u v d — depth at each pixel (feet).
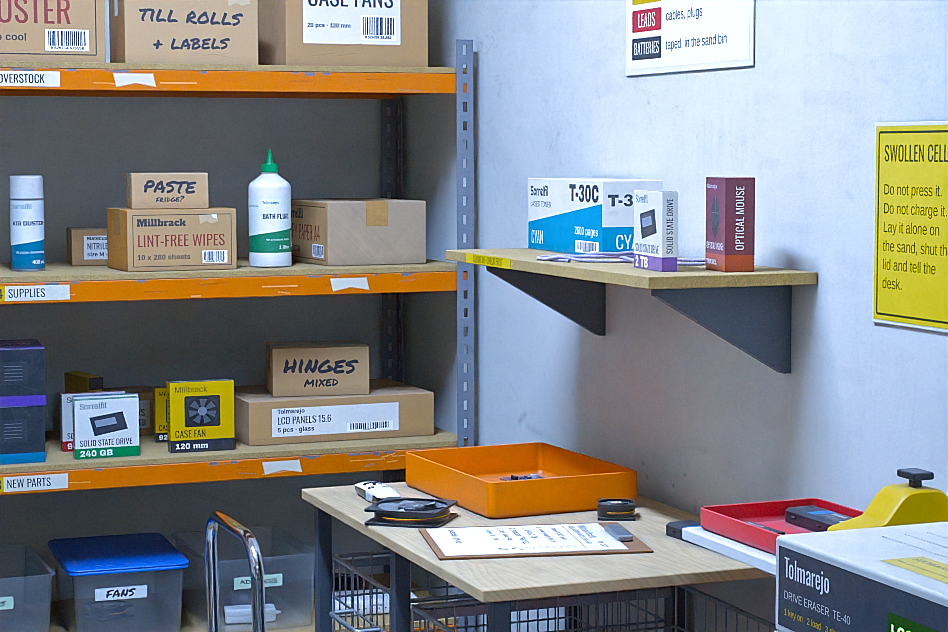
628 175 11.170
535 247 11.421
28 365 12.388
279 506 14.614
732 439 10.138
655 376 10.935
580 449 11.908
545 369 12.364
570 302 11.419
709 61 10.207
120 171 14.000
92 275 12.380
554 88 12.094
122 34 12.647
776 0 9.586
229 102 14.244
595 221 10.570
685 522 9.886
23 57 12.302
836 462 9.213
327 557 11.258
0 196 13.715
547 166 12.232
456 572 9.040
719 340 10.233
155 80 12.418
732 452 10.143
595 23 11.514
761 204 9.783
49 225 13.850
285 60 12.915
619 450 11.399
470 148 13.203
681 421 10.661
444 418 14.088
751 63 9.805
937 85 8.370
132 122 14.004
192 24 12.664
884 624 6.291
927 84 8.438
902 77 8.610
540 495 10.419
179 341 14.247
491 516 10.323
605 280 9.414
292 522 14.660
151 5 12.579
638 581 8.946
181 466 12.669
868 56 8.853
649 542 9.718
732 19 9.967
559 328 12.141
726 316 9.413
